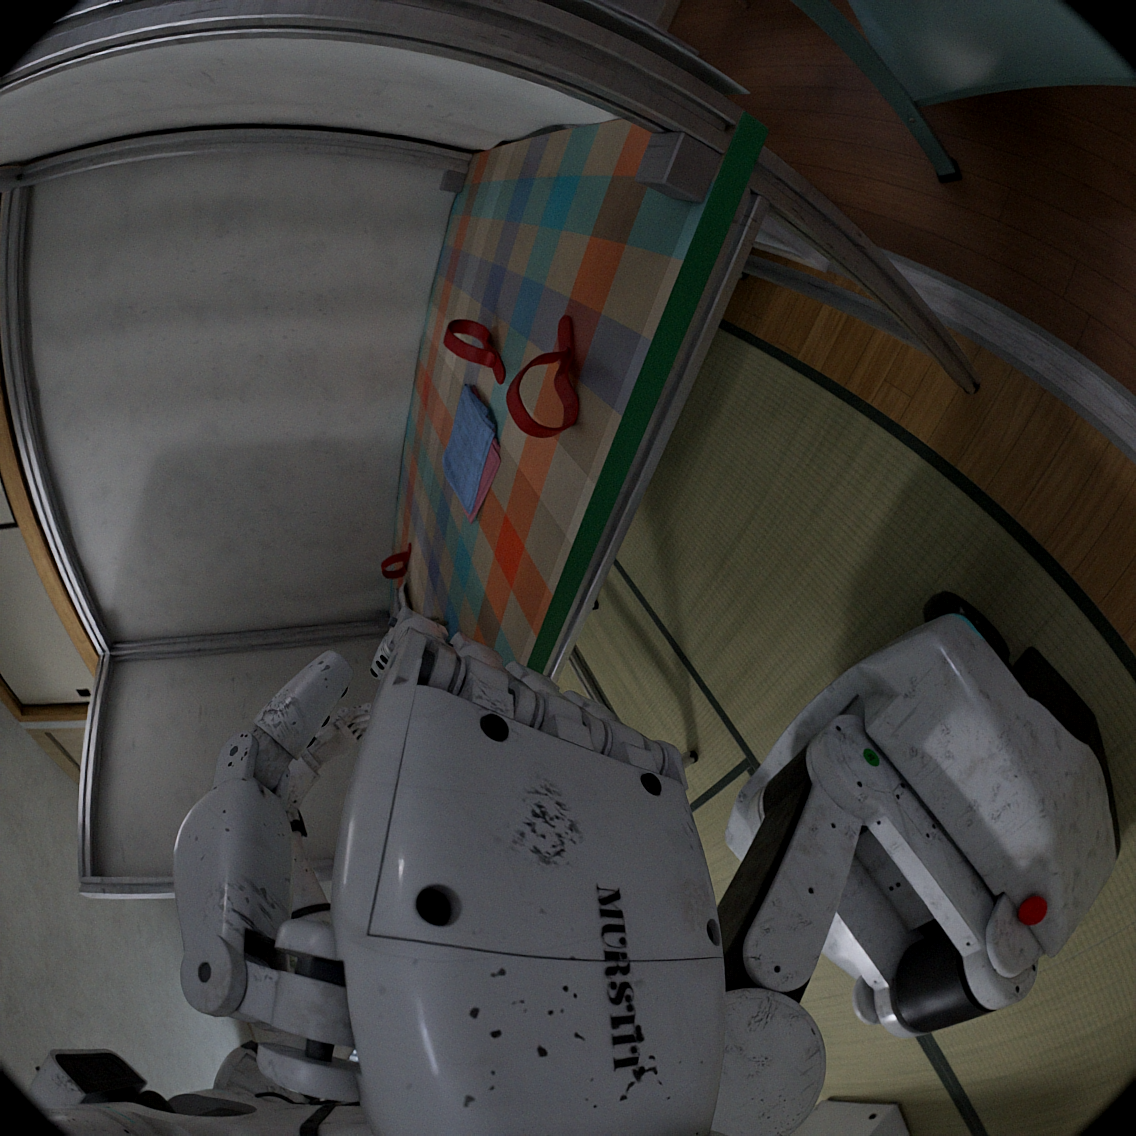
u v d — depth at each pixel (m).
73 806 1.116
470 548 0.644
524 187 0.449
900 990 0.350
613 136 0.301
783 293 0.937
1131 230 0.219
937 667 0.440
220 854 0.058
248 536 0.971
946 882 0.356
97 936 0.867
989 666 0.440
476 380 0.595
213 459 0.815
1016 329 0.506
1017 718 0.388
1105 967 0.238
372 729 0.075
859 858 0.546
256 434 0.832
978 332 0.573
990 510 0.618
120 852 0.598
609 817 0.081
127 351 0.563
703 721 1.298
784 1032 0.225
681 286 0.277
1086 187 0.260
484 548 0.596
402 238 0.708
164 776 0.789
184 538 0.879
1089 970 0.270
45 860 0.761
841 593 0.914
